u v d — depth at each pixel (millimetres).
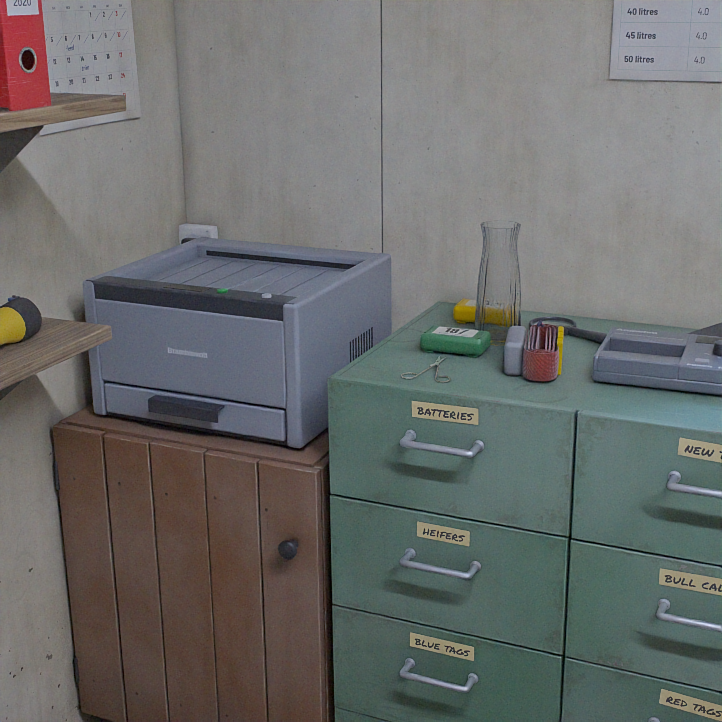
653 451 1613
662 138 1970
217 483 1954
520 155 2083
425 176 2171
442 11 2064
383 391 1766
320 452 1932
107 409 2074
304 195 2290
